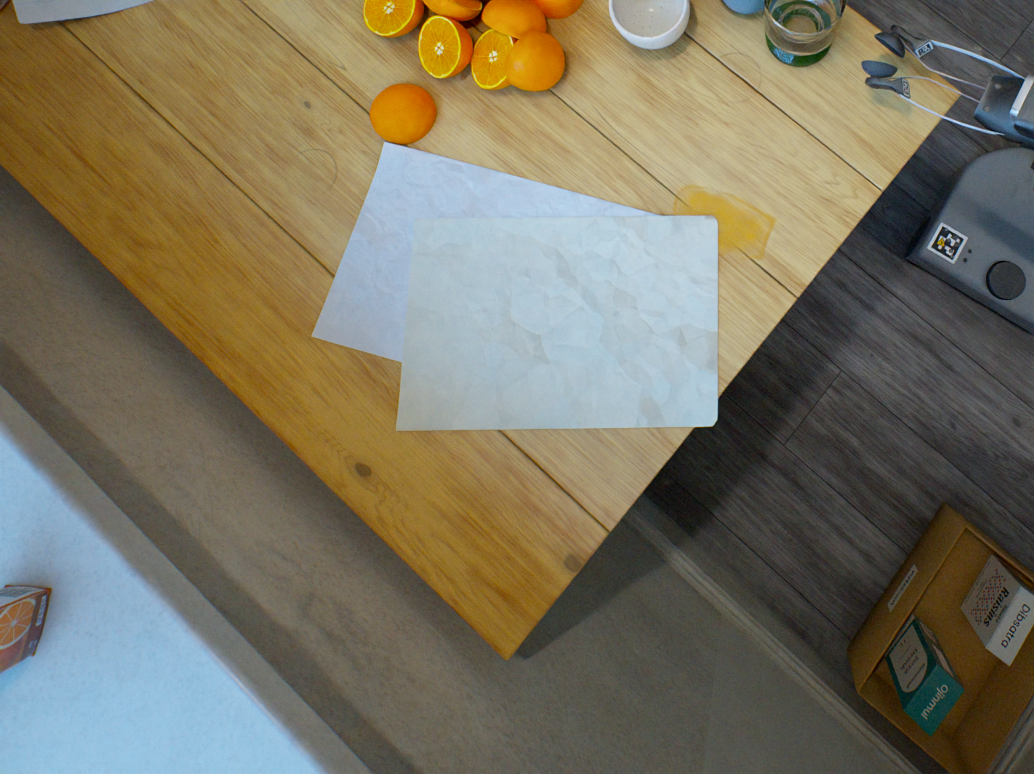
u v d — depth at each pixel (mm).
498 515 733
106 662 491
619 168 808
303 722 496
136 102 818
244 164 804
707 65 835
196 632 497
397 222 792
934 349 1488
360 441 746
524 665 772
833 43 842
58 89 820
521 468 743
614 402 754
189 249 784
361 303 774
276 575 638
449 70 795
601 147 813
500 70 788
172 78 824
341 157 807
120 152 806
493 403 753
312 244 787
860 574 1399
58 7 821
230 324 769
